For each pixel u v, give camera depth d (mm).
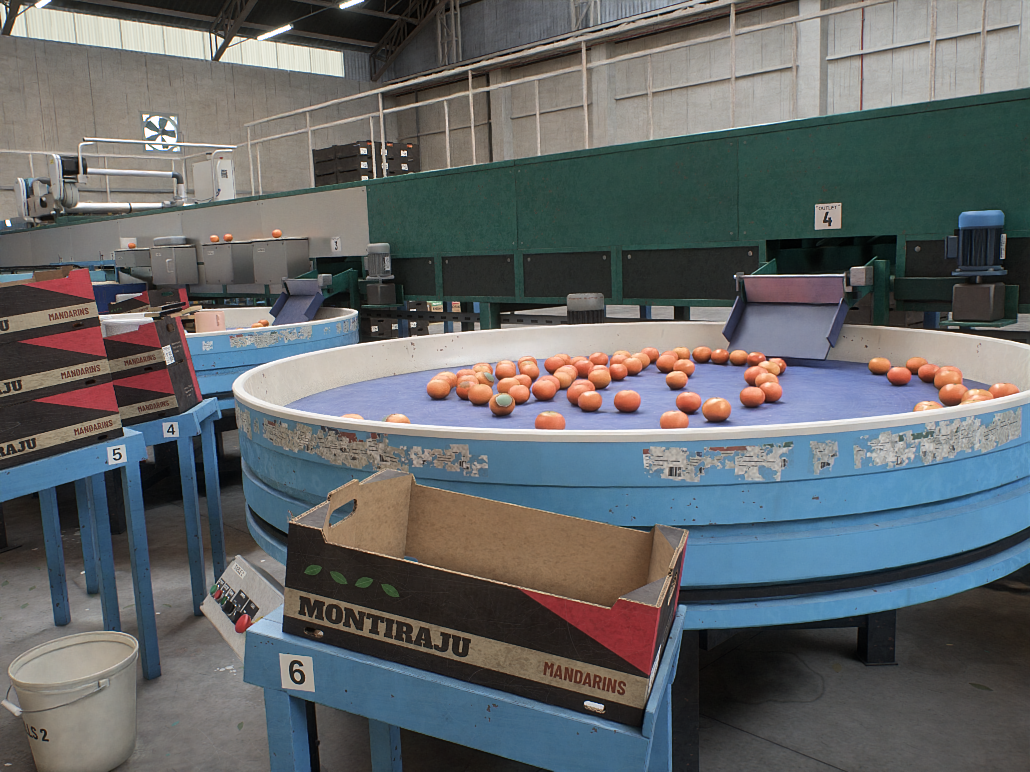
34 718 2094
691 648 1816
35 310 2356
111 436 2523
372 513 1405
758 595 1489
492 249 4472
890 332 2925
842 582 1509
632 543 1362
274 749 1236
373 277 4941
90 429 2481
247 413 1951
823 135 3188
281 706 1221
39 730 2100
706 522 1460
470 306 7255
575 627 1091
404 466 1579
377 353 3098
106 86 21237
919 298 2998
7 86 19762
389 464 1596
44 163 20424
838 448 1460
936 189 2942
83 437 2469
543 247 4225
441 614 1142
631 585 1373
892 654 2561
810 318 3015
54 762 2117
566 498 1480
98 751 2141
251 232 6137
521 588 1104
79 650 2326
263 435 1871
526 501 1499
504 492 1509
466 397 2541
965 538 1584
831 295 2984
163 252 6756
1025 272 2791
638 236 3825
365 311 5457
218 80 23174
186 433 3014
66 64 20577
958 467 1553
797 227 3306
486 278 4538
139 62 21730
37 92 20198
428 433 1542
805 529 1489
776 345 3035
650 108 7034
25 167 20153
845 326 3075
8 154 19889
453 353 3313
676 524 1462
